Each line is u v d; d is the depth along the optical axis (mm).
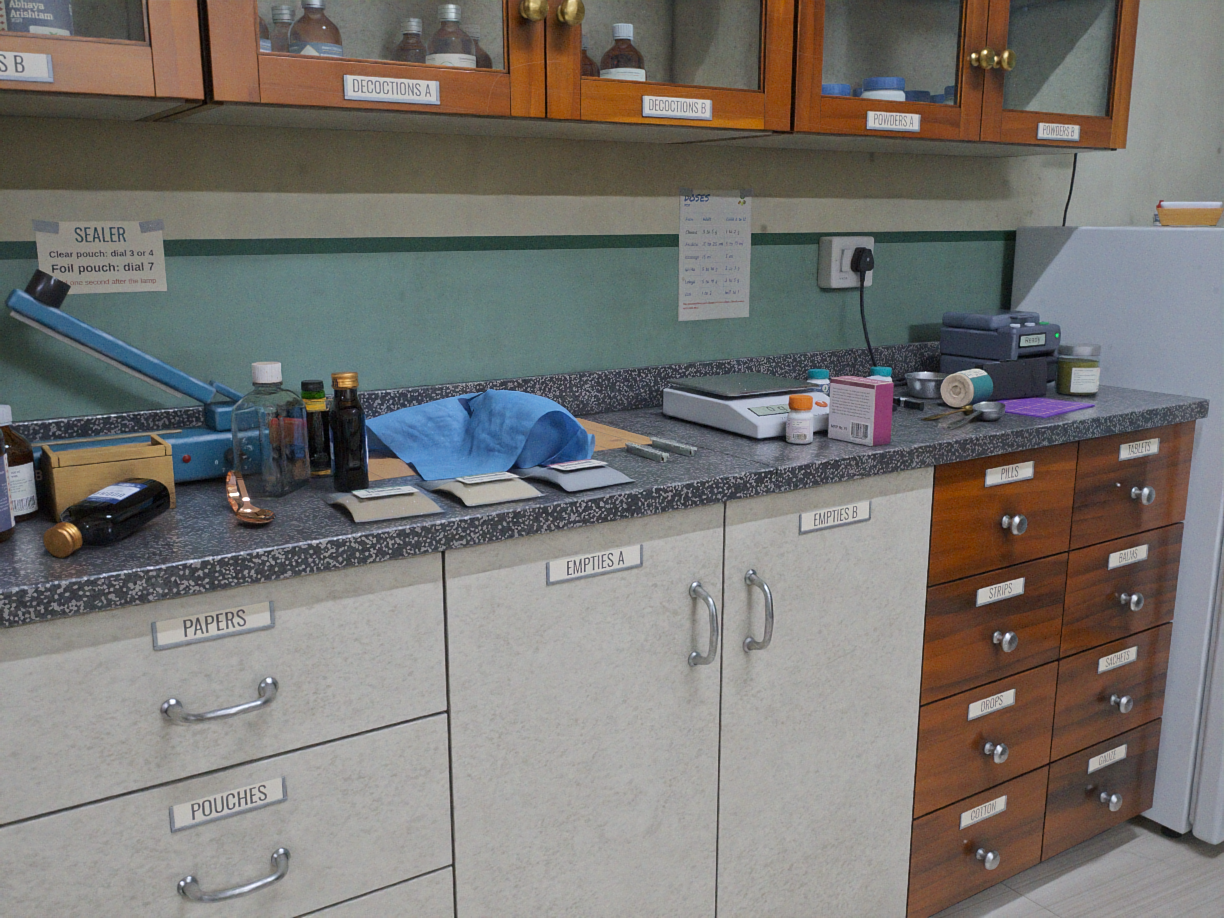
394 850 1287
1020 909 2038
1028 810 1983
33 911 1079
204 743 1141
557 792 1401
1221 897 2074
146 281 1481
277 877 1168
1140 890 2096
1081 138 2027
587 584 1368
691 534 1444
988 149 2063
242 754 1166
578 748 1406
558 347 1846
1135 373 2181
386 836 1278
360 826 1257
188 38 1189
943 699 1796
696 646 1484
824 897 1720
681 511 1428
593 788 1431
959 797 1864
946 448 1656
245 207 1534
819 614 1601
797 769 1635
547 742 1378
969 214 2329
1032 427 1761
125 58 1160
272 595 1152
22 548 1120
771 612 1485
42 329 1282
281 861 1192
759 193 2017
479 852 1352
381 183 1632
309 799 1217
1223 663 2105
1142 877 2137
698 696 1502
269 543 1136
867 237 2130
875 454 1576
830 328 2172
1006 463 1772
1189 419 2003
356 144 1602
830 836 1702
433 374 1732
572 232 1821
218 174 1507
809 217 2092
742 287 2032
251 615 1143
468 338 1754
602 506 1335
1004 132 1912
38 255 1406
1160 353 2134
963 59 1829
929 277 2297
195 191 1495
